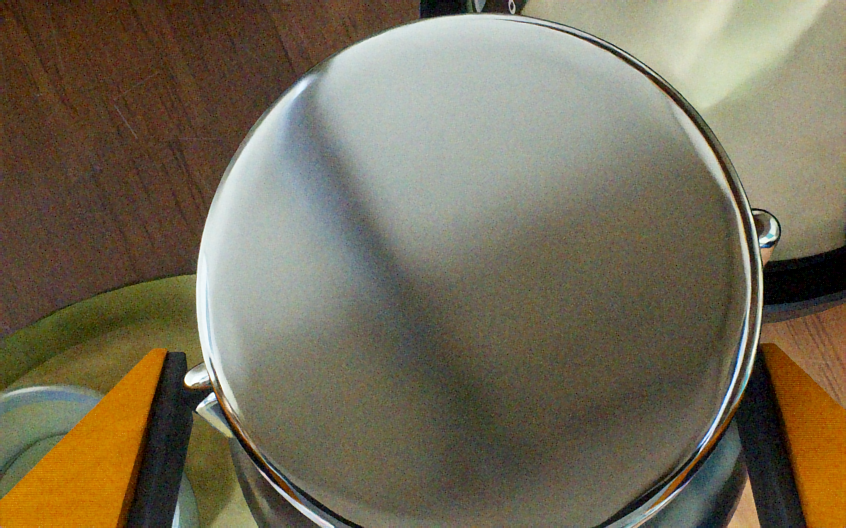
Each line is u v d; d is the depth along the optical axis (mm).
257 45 509
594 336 167
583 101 173
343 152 173
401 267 170
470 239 170
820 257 469
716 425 164
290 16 511
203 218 498
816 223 433
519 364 167
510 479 164
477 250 170
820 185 405
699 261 168
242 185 173
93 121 503
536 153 172
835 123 369
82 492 165
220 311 170
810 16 326
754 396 180
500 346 167
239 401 168
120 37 509
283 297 170
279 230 171
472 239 170
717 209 169
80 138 502
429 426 166
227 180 173
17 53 507
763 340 495
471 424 166
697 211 169
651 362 166
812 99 358
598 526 163
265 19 511
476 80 174
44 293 493
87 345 486
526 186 171
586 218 170
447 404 166
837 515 159
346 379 167
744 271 168
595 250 169
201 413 185
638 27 366
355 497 165
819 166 393
